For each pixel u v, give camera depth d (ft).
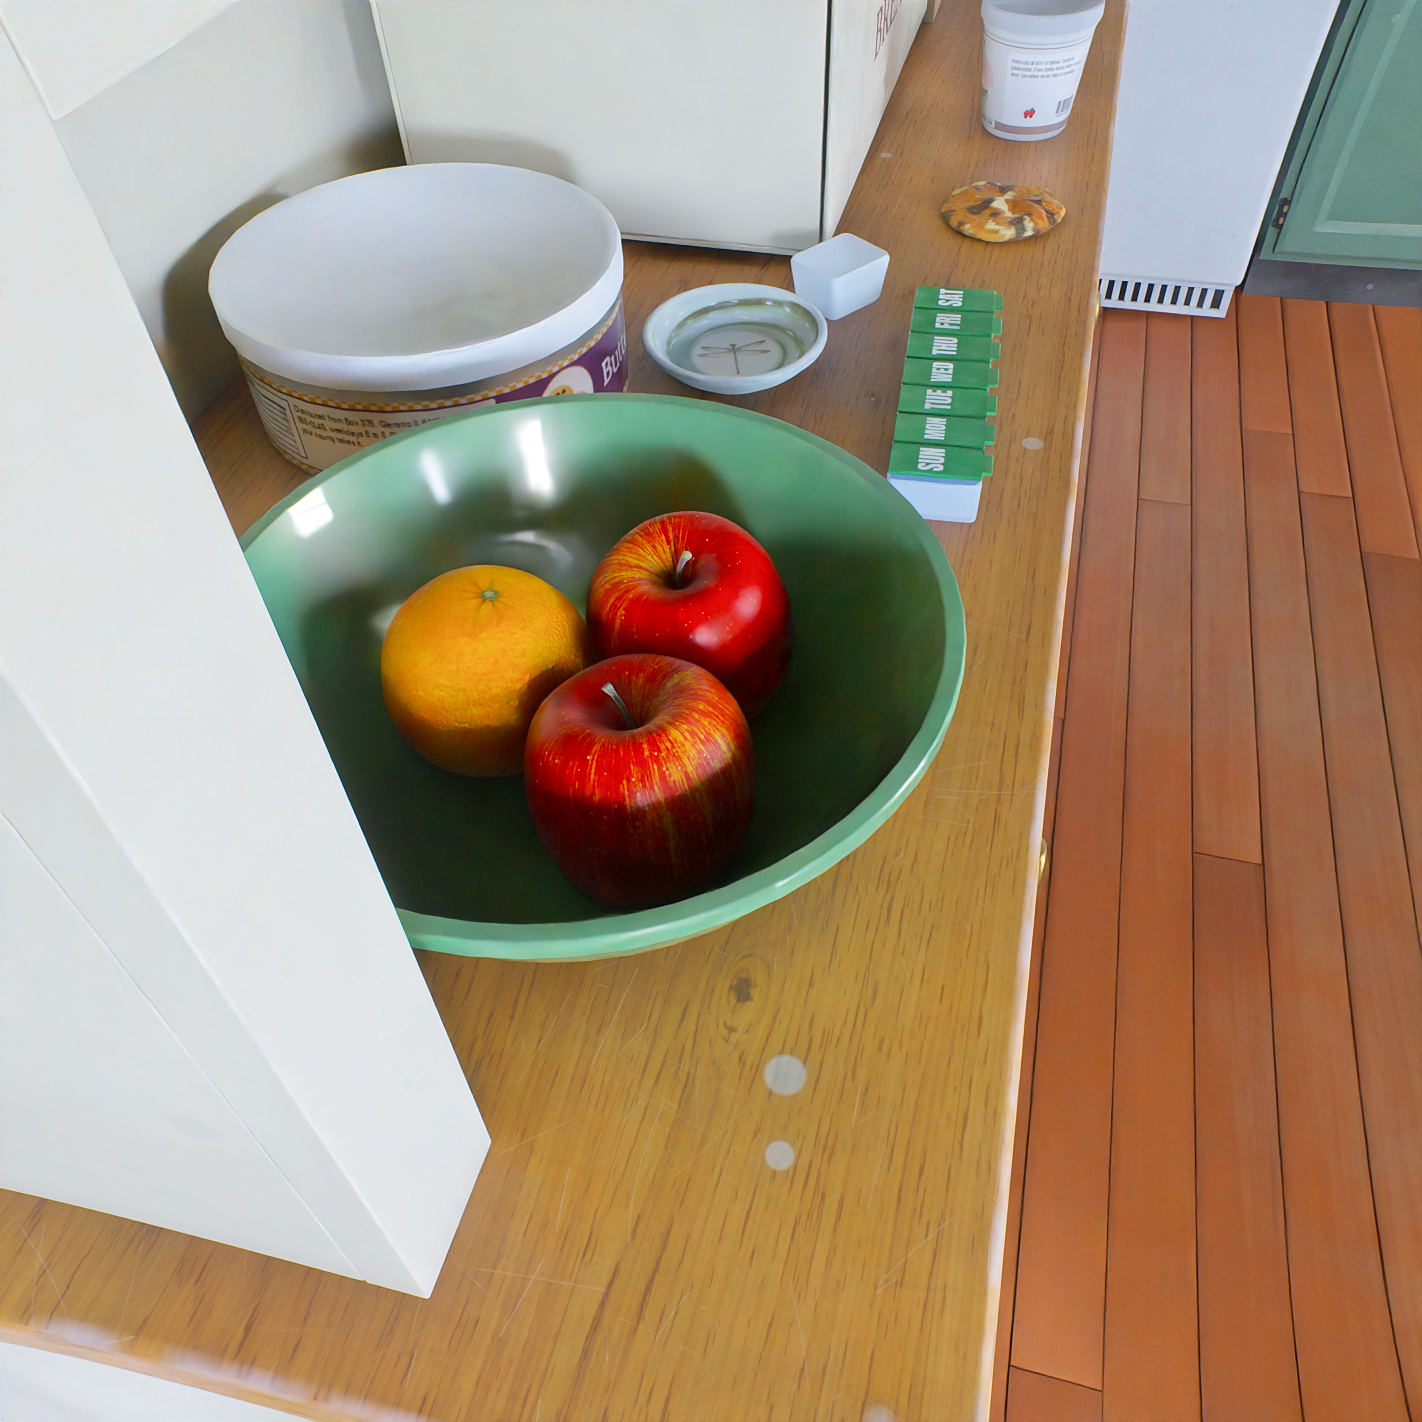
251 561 1.367
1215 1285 3.771
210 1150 0.898
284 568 1.408
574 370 1.825
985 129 2.714
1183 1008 4.403
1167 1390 3.585
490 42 2.156
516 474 1.575
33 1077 0.869
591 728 1.180
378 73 2.383
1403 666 5.528
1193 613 5.801
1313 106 6.778
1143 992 4.450
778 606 1.364
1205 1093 4.184
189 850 0.612
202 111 1.919
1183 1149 4.057
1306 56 6.270
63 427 0.483
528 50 2.149
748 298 2.126
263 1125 0.822
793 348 2.058
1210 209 6.898
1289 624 5.733
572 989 1.274
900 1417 1.001
